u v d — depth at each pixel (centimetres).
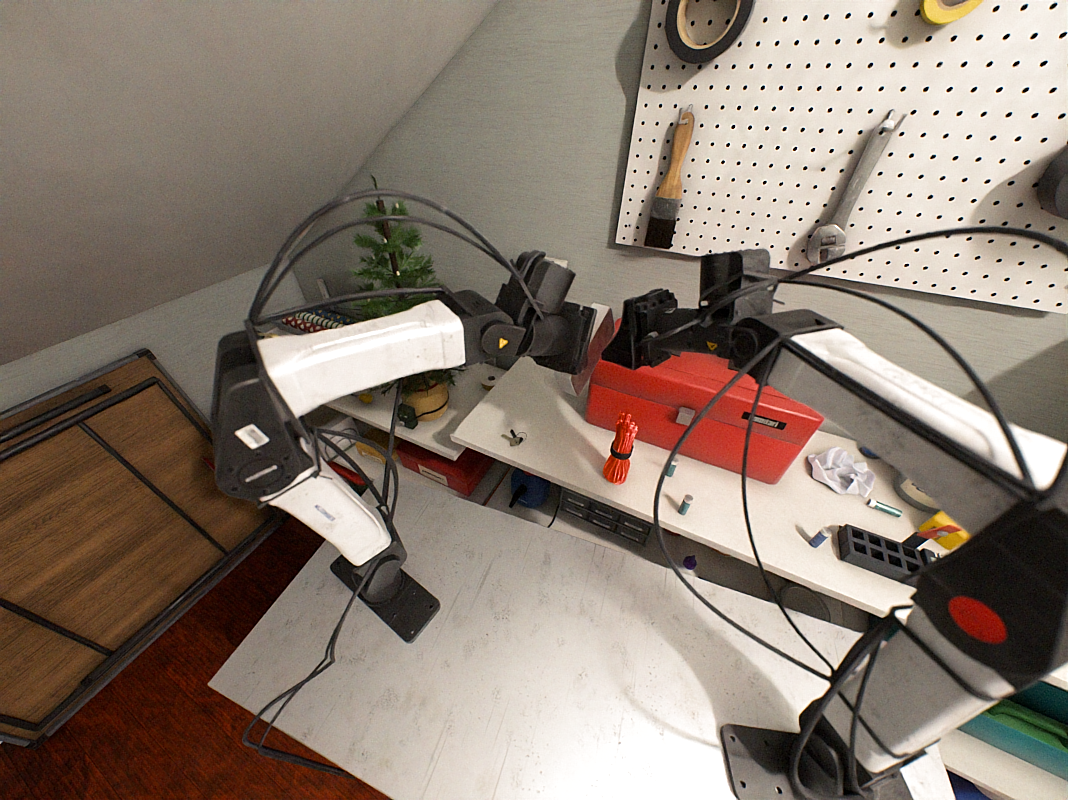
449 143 89.7
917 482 27.2
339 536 46.0
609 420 86.3
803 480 77.5
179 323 122.2
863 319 72.5
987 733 77.7
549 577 62.8
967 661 25.6
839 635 56.1
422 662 53.9
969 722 78.1
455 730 48.4
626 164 75.5
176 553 133.1
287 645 55.6
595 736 47.8
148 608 128.9
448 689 51.6
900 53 51.1
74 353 103.2
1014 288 59.2
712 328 44.5
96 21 35.8
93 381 107.2
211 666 125.5
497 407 94.9
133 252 78.6
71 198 54.8
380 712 49.8
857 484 74.9
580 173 80.4
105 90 42.6
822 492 75.3
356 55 61.1
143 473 120.9
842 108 56.4
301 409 33.4
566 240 90.5
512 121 80.5
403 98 83.0
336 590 61.5
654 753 46.6
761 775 44.4
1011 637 22.4
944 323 67.3
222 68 48.8
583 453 83.4
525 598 60.4
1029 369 65.7
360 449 137.9
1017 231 24.9
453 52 77.0
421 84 81.7
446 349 38.9
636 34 63.6
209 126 57.1
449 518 71.2
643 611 58.8
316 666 53.7
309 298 156.1
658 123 67.6
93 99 42.8
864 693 34.3
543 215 89.5
